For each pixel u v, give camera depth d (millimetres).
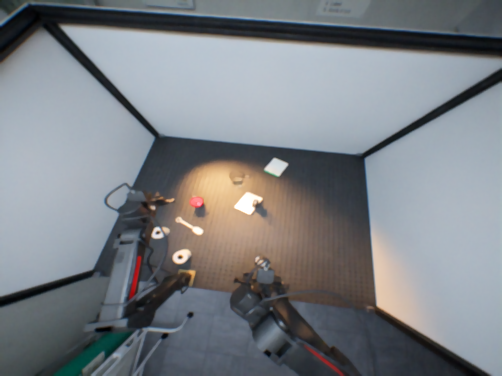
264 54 489
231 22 402
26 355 863
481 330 419
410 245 634
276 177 951
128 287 361
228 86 618
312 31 400
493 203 439
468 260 466
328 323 1310
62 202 594
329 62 490
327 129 803
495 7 616
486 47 397
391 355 1242
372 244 818
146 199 521
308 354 330
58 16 435
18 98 442
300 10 751
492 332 401
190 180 940
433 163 607
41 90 484
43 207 541
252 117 778
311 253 804
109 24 436
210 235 832
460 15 709
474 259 455
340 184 938
